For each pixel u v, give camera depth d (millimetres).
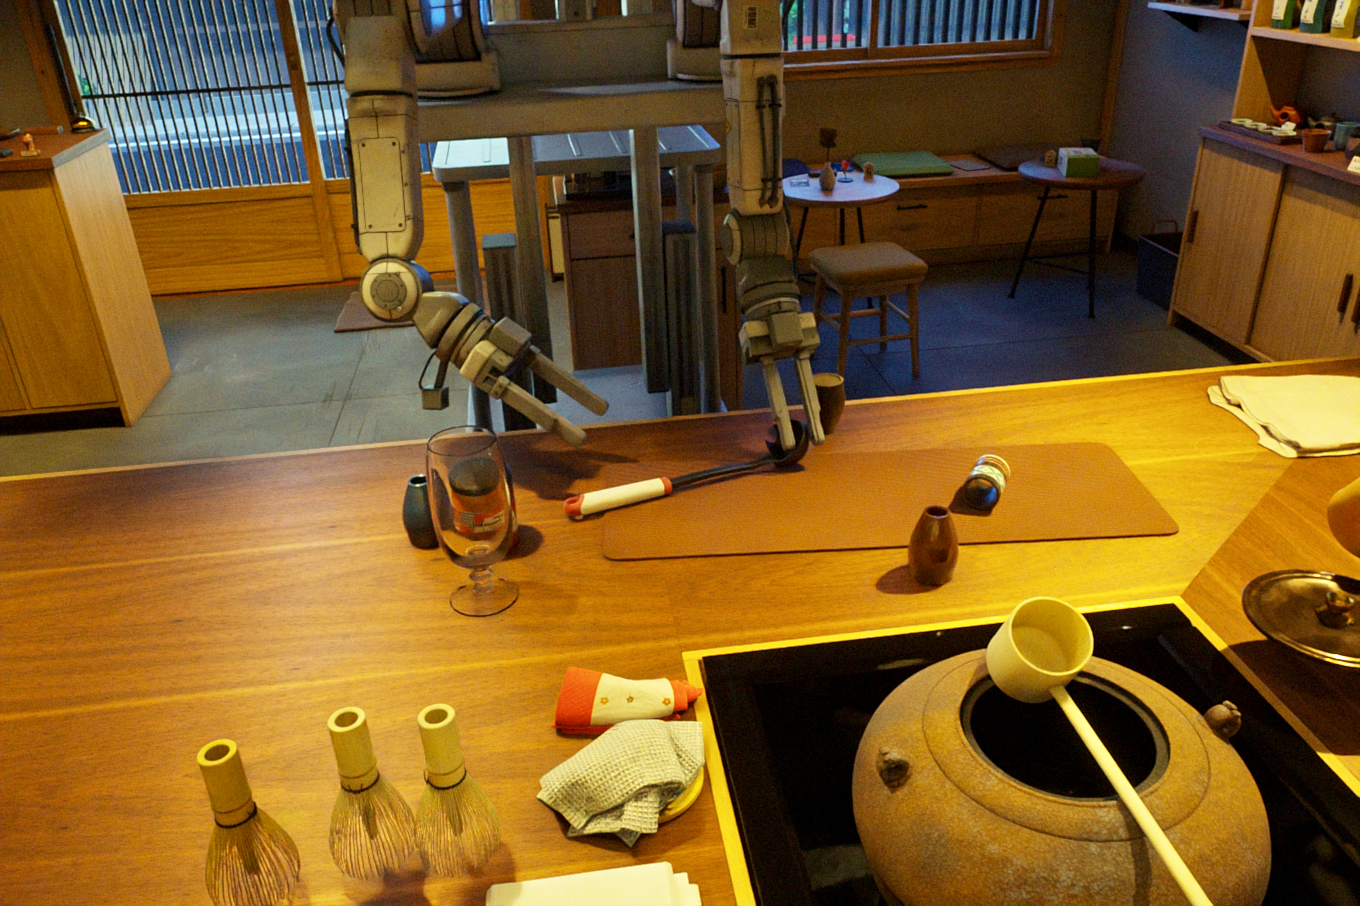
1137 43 4795
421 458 1255
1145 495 1110
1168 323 4154
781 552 1040
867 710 899
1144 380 1381
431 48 1403
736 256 1205
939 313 4375
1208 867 627
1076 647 738
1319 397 1285
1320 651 792
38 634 965
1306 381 1321
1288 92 3790
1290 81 3773
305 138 4729
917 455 1209
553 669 894
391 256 1097
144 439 3562
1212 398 1315
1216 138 3732
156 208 4787
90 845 739
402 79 1066
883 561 1023
